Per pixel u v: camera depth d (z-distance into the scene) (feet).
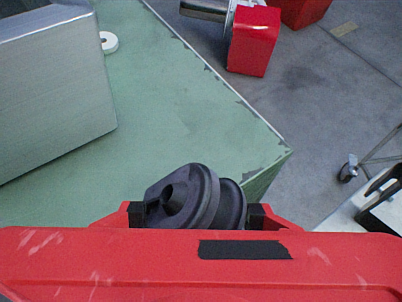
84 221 1.173
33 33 0.838
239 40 5.509
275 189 4.843
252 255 0.429
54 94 1.027
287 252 0.437
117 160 1.323
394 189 1.187
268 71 6.236
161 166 1.325
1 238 0.455
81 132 1.243
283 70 6.288
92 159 1.315
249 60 5.828
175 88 1.568
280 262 0.418
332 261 0.423
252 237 0.472
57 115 1.101
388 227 1.425
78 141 1.271
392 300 0.370
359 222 1.428
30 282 0.379
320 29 7.115
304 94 5.981
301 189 4.881
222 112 1.511
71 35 0.910
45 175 1.258
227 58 6.052
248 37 5.430
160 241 0.457
